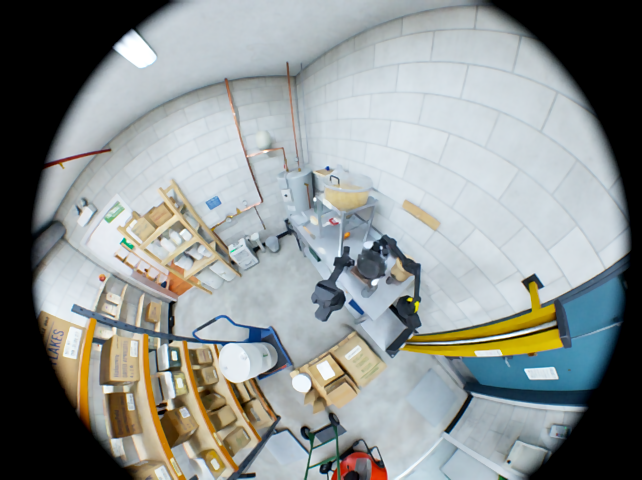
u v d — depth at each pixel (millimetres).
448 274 731
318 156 1346
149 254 632
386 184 868
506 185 208
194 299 1618
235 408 477
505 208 255
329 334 1493
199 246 1282
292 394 965
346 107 639
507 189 211
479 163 278
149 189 492
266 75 483
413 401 788
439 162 457
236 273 1874
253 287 1884
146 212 549
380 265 1015
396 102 387
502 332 232
